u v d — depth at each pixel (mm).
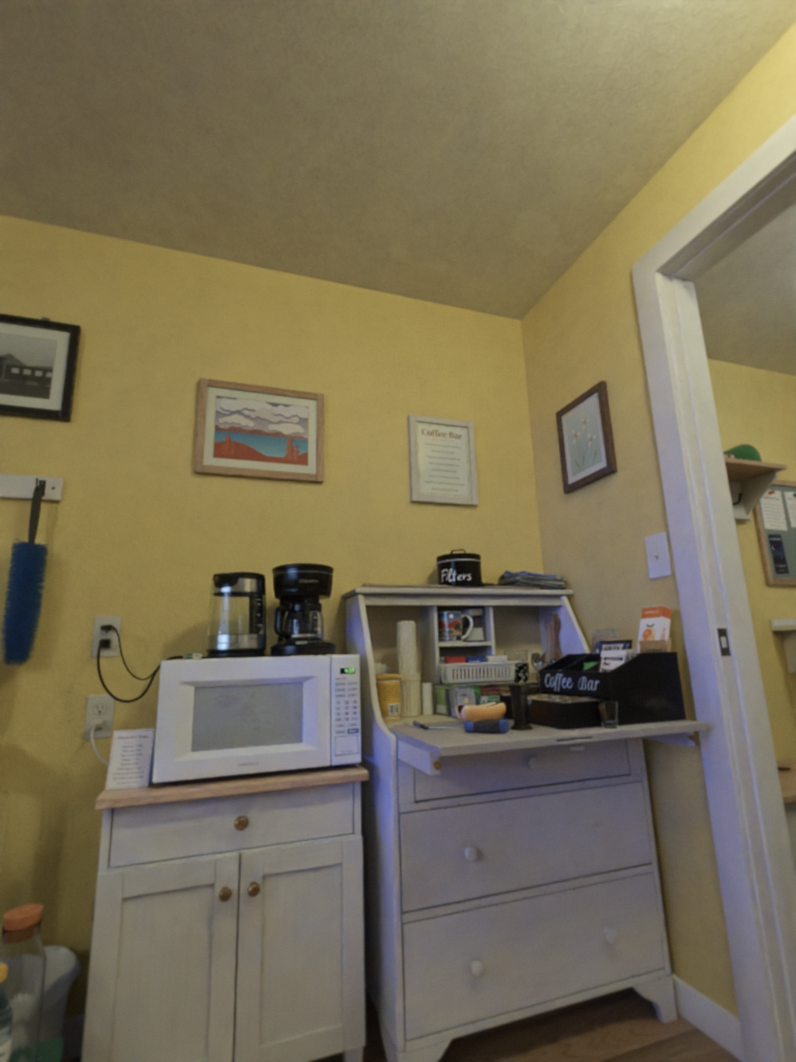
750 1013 1222
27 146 1488
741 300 2249
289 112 1417
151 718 1543
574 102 1413
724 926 1310
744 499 2505
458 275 2048
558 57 1305
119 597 1584
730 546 1448
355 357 2025
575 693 1439
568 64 1321
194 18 1203
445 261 1973
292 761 1292
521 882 1331
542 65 1322
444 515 2004
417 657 1829
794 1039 1182
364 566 1857
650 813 1495
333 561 1824
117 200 1670
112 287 1777
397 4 1189
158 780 1192
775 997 1191
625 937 1390
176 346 1806
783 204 1362
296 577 1479
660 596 1543
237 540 1733
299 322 1979
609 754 1492
